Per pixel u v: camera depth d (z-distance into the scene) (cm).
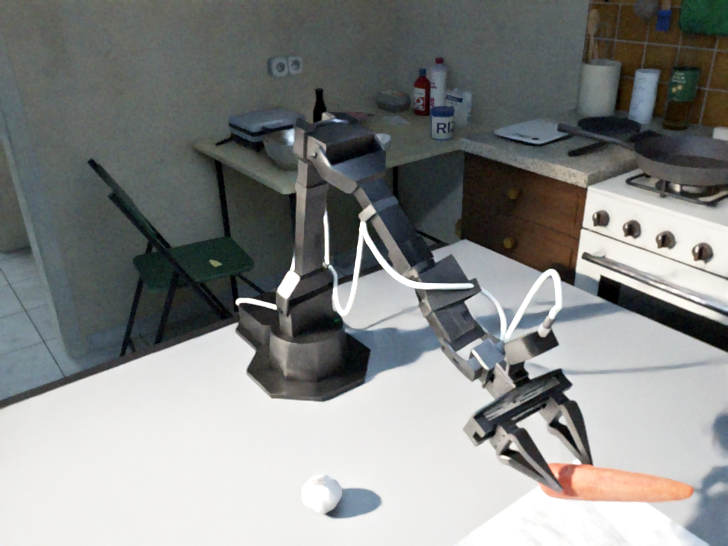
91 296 255.0
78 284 250.4
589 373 111.2
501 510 85.3
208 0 243.3
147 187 253.4
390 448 96.0
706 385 107.7
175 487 90.4
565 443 78.9
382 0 288.2
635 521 83.4
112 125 237.9
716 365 112.6
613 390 107.0
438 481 90.1
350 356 115.7
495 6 250.3
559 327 124.4
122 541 82.6
